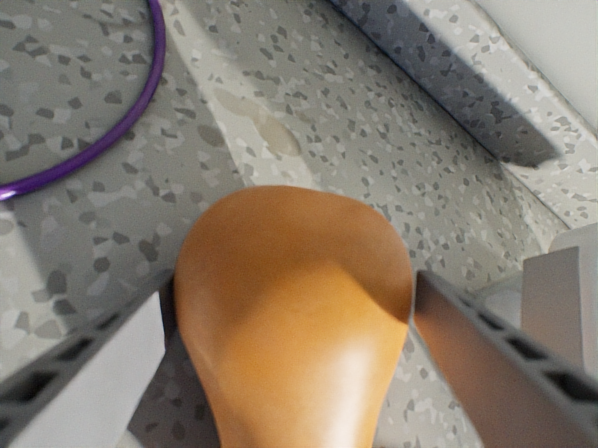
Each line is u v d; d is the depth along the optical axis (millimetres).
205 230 98
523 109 234
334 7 230
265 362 87
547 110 229
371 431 105
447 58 228
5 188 116
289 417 91
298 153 182
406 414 167
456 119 255
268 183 168
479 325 78
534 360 69
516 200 265
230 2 190
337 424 94
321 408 91
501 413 68
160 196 143
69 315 117
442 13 211
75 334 74
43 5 143
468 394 80
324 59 211
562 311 145
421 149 230
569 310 143
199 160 155
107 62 148
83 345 73
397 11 218
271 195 99
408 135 228
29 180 119
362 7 224
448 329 90
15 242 116
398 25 224
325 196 106
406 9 216
